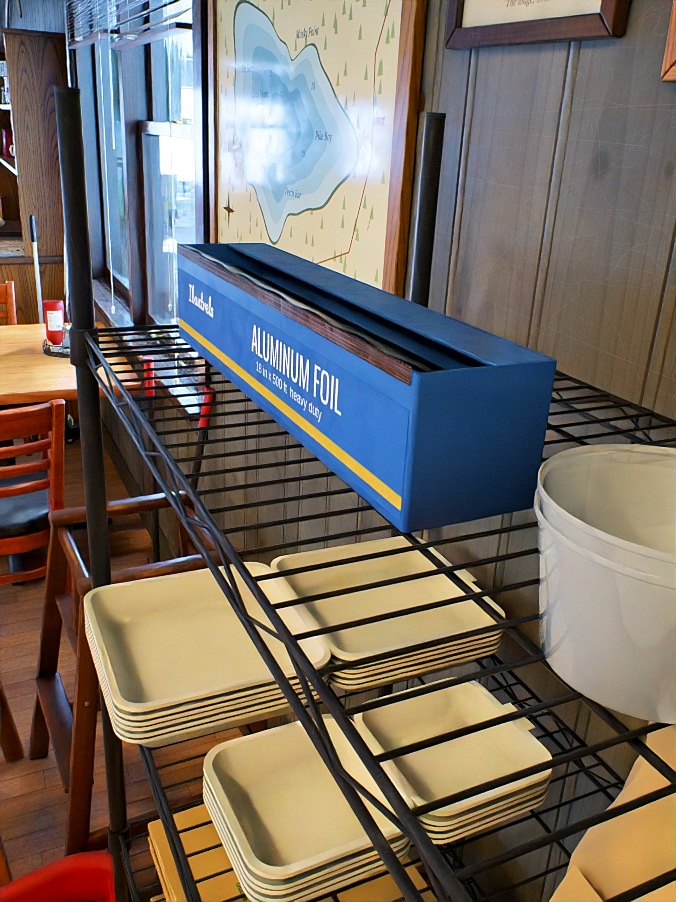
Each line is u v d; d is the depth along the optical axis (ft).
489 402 1.531
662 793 0.971
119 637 3.016
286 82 4.781
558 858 3.280
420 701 2.686
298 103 4.660
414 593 3.432
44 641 6.334
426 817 2.229
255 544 6.519
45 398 8.363
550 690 3.193
